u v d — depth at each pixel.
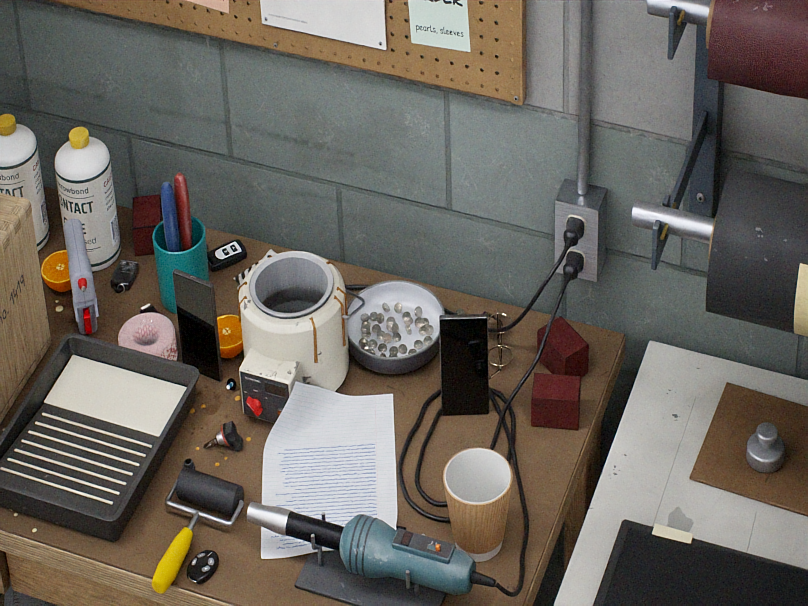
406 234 3.491
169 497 3.142
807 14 2.669
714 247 2.793
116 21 3.491
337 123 3.425
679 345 3.393
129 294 3.507
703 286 3.314
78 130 3.461
